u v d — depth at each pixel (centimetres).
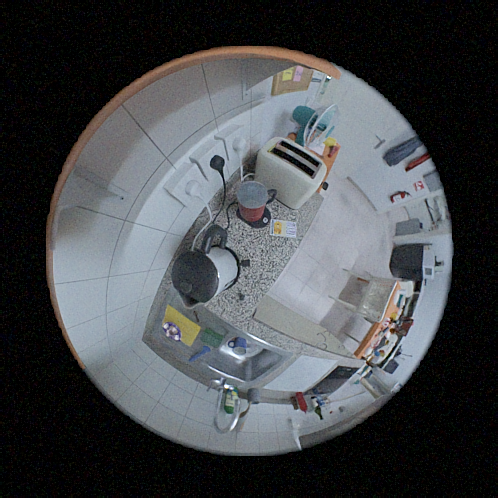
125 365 16.1
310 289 131.8
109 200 8.4
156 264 30.7
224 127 18.4
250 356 58.1
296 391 40.0
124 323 21.3
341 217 135.1
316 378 40.4
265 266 43.2
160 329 42.4
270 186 37.3
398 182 56.4
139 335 33.5
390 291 49.6
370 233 134.5
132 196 12.7
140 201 15.0
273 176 31.5
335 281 132.0
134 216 15.4
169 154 13.9
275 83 10.0
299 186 28.7
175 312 42.6
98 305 10.3
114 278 15.1
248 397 33.8
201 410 18.3
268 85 10.9
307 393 39.1
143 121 5.0
